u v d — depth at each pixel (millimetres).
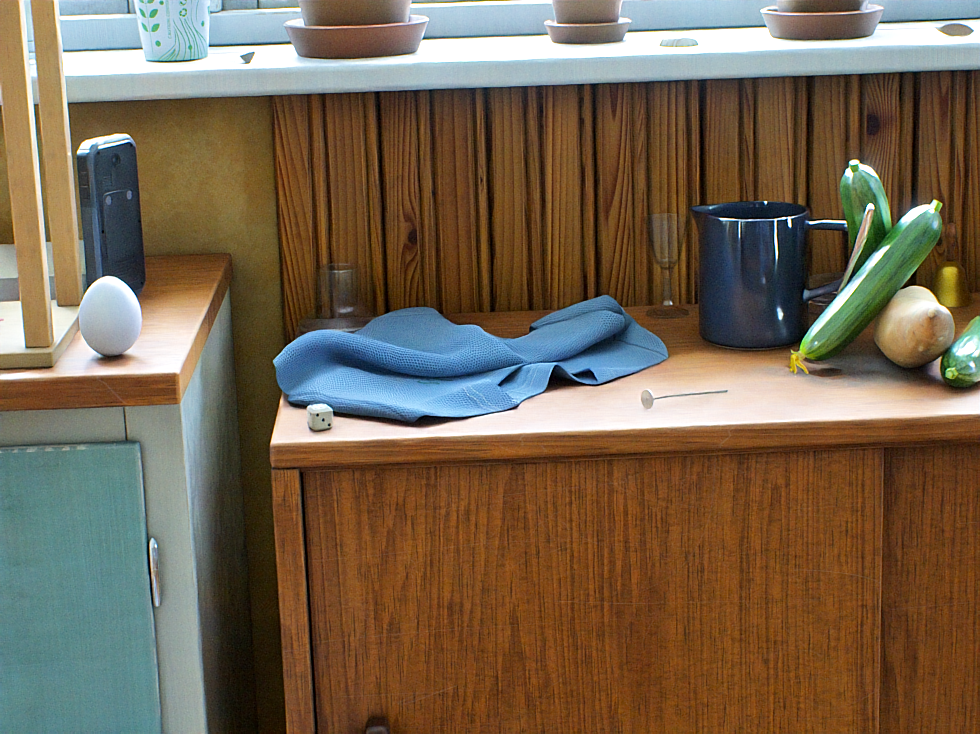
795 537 1437
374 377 1513
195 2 1655
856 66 1620
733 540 1436
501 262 1777
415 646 1446
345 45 1637
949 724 1501
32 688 1426
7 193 1756
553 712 1463
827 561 1443
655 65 1613
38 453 1383
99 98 1601
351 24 1644
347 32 1630
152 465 1398
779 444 1406
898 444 1417
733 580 1443
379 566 1429
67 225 1491
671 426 1401
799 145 1762
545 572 1436
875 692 1470
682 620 1449
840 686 1467
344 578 1430
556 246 1776
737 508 1430
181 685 1440
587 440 1399
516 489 1419
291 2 1818
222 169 1759
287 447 1391
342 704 1455
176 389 1355
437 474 1414
